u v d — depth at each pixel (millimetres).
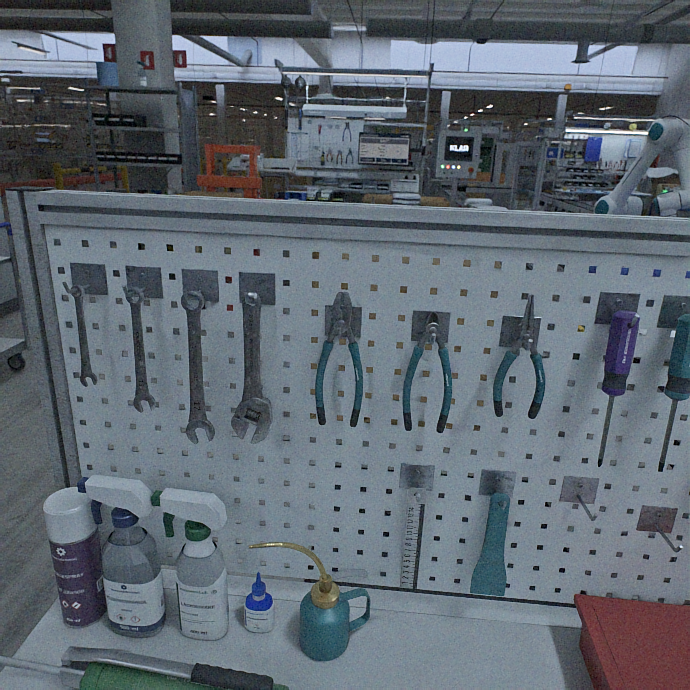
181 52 6481
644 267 659
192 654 773
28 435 3013
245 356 703
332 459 786
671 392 661
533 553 810
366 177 6133
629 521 777
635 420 725
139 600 769
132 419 793
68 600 790
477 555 820
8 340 3774
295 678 744
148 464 817
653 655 705
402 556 793
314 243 684
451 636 817
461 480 779
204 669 668
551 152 12552
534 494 776
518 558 815
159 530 856
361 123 5953
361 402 707
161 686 671
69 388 785
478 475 774
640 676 676
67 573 773
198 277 706
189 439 747
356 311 707
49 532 756
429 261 679
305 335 726
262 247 692
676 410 716
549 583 825
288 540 841
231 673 665
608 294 671
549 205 9546
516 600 2012
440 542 818
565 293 678
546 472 763
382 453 776
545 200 9293
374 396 747
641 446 737
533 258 667
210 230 684
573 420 733
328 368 739
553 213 665
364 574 774
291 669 756
